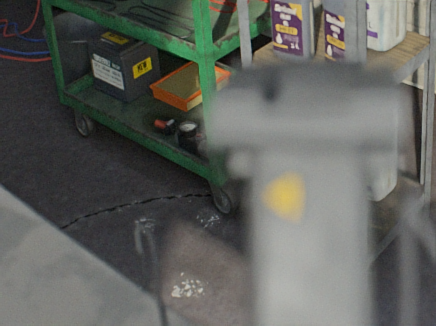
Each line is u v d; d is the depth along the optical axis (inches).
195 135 86.08
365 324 12.03
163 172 92.81
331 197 12.22
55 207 86.33
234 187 14.53
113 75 95.96
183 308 73.40
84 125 97.82
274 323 11.87
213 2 88.76
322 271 12.03
